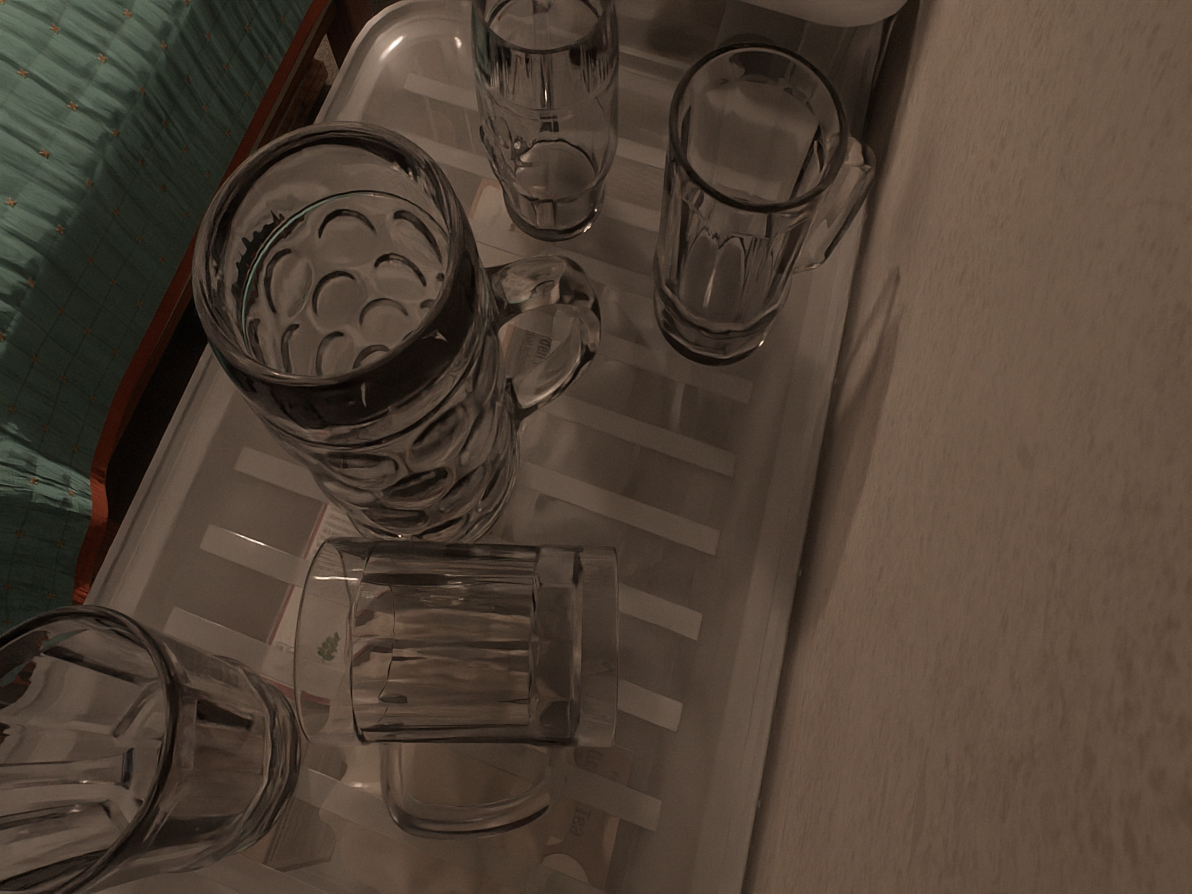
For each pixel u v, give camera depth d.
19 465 0.866
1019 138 0.280
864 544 0.351
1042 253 0.234
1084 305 0.199
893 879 0.227
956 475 0.260
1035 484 0.201
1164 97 0.189
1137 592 0.149
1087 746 0.152
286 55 1.182
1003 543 0.211
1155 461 0.153
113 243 0.962
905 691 0.256
